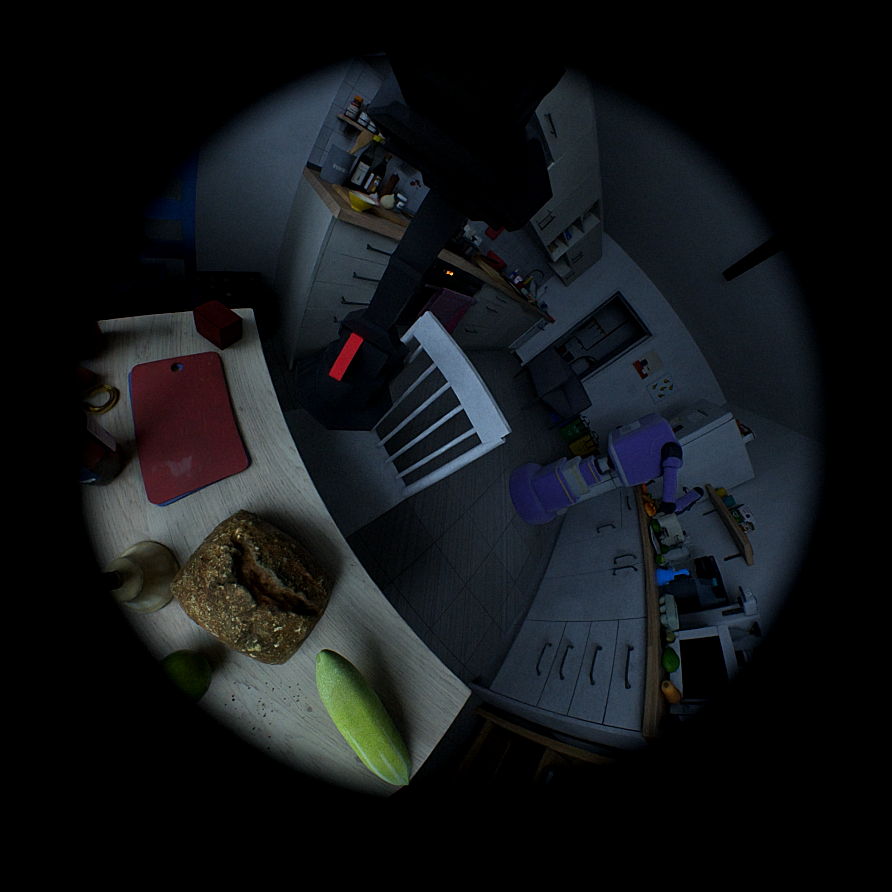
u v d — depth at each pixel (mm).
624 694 389
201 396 230
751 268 661
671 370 2367
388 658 229
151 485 146
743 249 633
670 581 801
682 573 710
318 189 556
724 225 649
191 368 229
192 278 377
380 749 112
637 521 1184
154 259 446
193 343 247
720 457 1136
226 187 456
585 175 993
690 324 1922
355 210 571
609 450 1292
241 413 273
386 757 110
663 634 502
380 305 263
